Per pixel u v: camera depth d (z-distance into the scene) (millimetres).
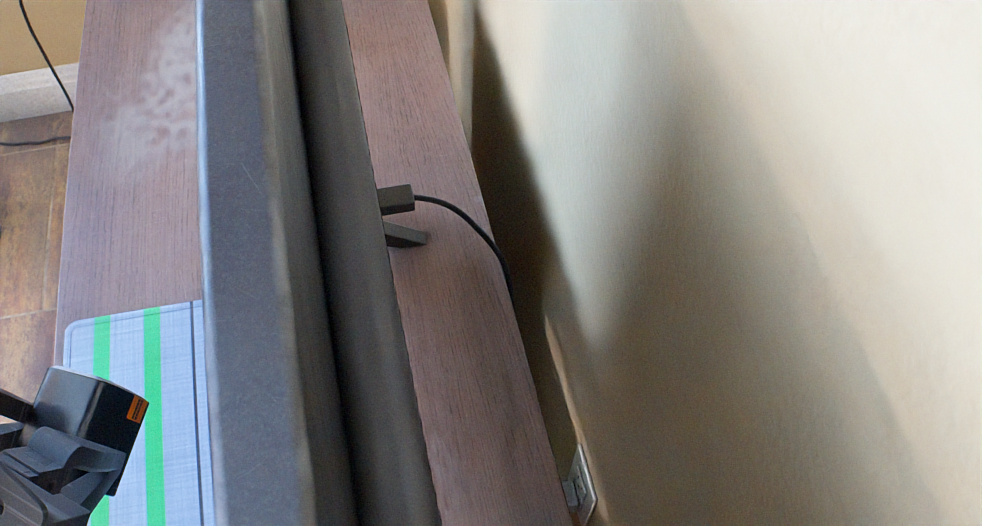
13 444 375
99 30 993
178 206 848
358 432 373
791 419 441
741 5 417
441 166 889
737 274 479
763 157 424
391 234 808
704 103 482
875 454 365
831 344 389
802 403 426
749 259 460
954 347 301
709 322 532
